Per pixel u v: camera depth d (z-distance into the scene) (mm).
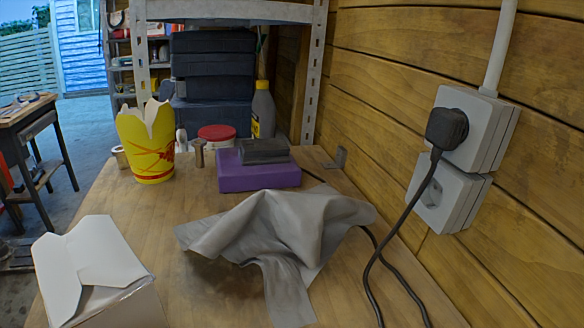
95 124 3050
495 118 205
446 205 262
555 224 183
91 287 175
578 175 162
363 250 384
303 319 277
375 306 291
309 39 817
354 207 369
